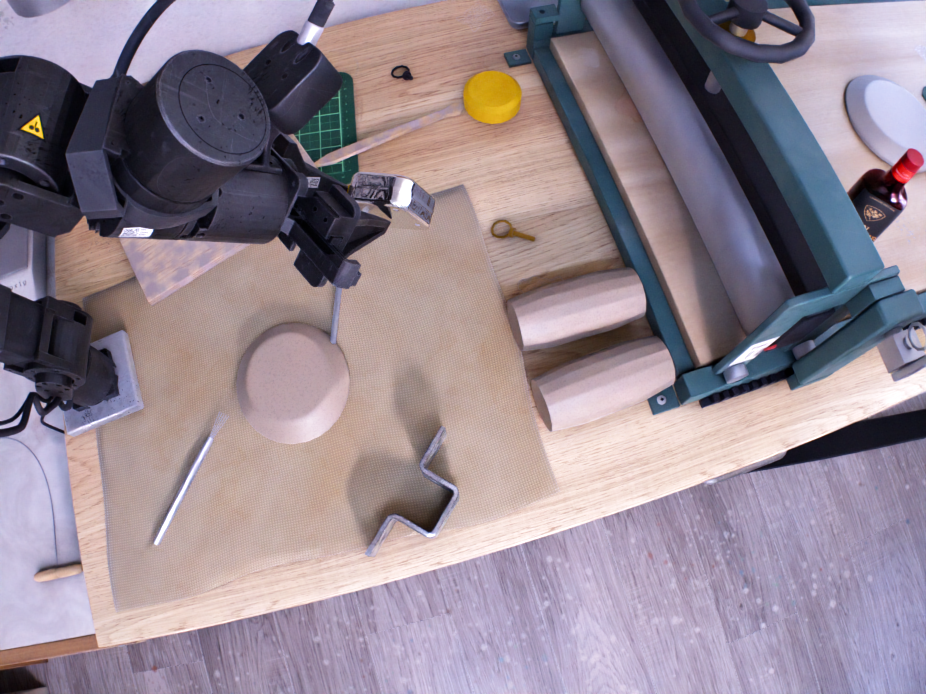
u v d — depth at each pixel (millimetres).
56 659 1334
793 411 650
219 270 708
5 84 255
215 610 591
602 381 602
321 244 387
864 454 1485
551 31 756
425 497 626
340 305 693
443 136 764
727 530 1435
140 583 596
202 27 778
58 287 707
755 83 491
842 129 720
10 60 262
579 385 600
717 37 453
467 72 798
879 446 1441
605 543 1433
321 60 331
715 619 1369
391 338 680
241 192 355
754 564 1407
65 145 280
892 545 1406
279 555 606
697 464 634
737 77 495
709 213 591
